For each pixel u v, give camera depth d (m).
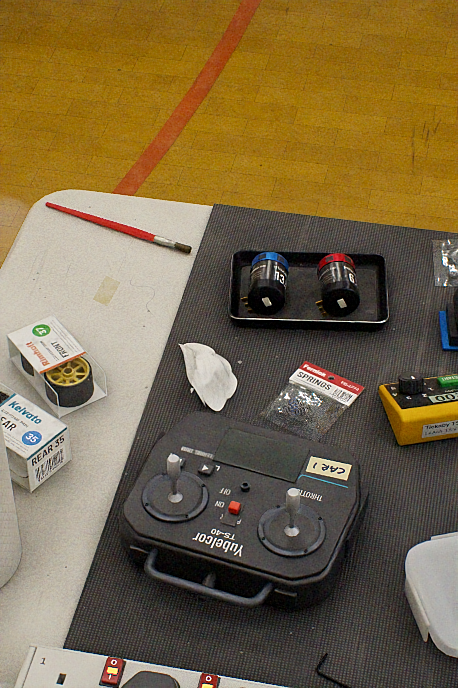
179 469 1.144
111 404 1.313
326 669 1.105
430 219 2.688
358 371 1.337
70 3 3.248
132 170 2.799
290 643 1.122
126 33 3.156
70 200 1.529
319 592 1.129
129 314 1.400
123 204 1.524
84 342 1.372
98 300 1.415
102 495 1.236
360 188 2.756
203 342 1.366
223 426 1.227
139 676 1.035
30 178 2.784
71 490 1.240
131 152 2.843
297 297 1.405
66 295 1.420
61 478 1.250
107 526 1.206
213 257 1.454
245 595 1.144
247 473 1.189
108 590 1.159
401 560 1.179
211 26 3.175
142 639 1.125
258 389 1.320
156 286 1.429
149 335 1.379
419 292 1.415
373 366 1.341
